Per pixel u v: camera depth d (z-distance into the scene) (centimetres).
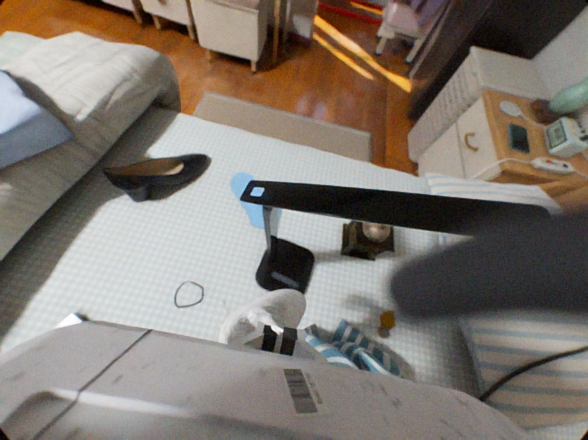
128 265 52.3
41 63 58.5
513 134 89.8
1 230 43.8
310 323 52.9
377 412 8.1
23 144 43.9
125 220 56.4
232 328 16.9
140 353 8.6
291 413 7.3
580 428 52.2
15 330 44.6
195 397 7.2
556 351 46.5
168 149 67.5
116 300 48.9
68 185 52.5
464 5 136.9
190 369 8.3
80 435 5.8
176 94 78.3
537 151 88.7
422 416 8.4
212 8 135.1
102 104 56.1
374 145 156.7
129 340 9.2
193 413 6.8
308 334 44.2
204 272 54.2
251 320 15.7
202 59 167.3
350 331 52.8
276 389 8.2
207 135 71.9
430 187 68.5
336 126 158.0
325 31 210.1
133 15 175.2
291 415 7.3
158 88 71.1
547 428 51.4
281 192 26.1
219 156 69.2
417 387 10.0
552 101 94.4
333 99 171.1
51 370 7.3
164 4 152.1
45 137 45.4
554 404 44.9
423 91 156.6
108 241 53.7
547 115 94.0
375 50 206.0
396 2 173.5
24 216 46.4
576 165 88.2
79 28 159.6
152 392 7.1
